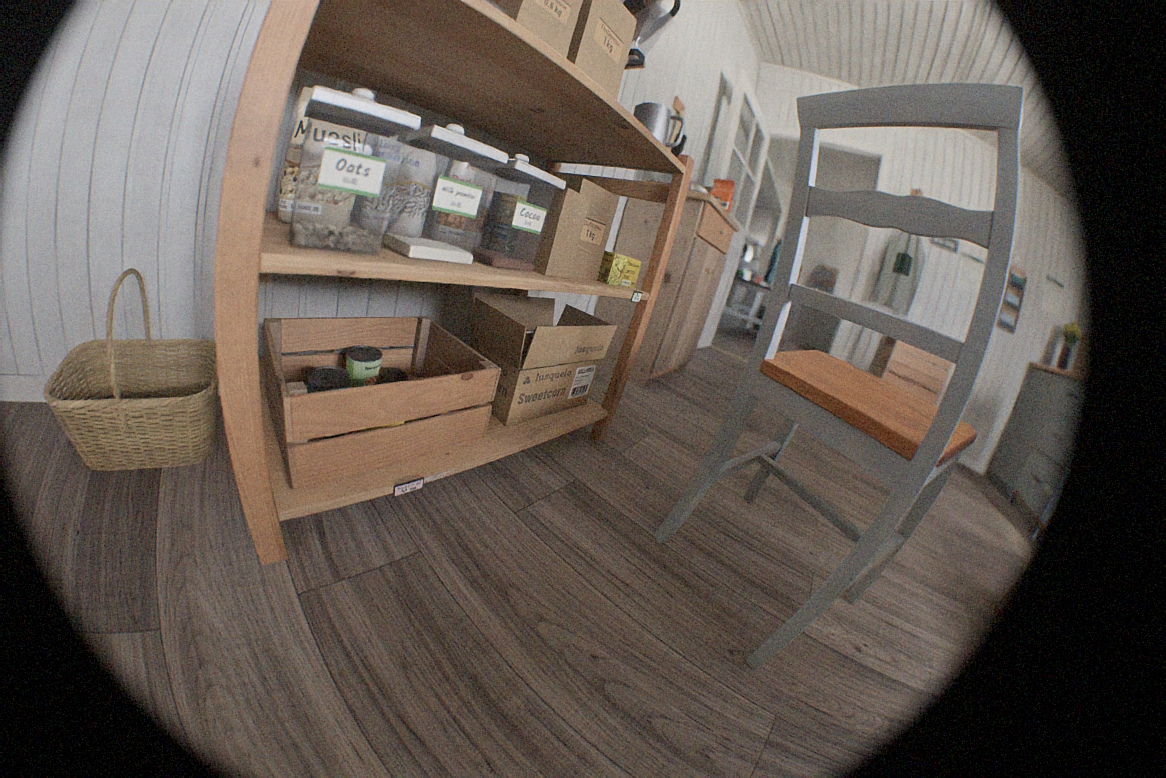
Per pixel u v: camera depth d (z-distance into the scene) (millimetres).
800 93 2110
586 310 1606
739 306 4502
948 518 680
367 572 408
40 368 277
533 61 422
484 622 385
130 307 445
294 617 294
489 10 319
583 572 513
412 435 533
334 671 249
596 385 1379
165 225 464
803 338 5099
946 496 842
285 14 193
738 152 1945
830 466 1053
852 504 801
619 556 562
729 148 1809
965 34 583
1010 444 876
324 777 118
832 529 678
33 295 252
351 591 368
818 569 536
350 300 828
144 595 192
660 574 528
